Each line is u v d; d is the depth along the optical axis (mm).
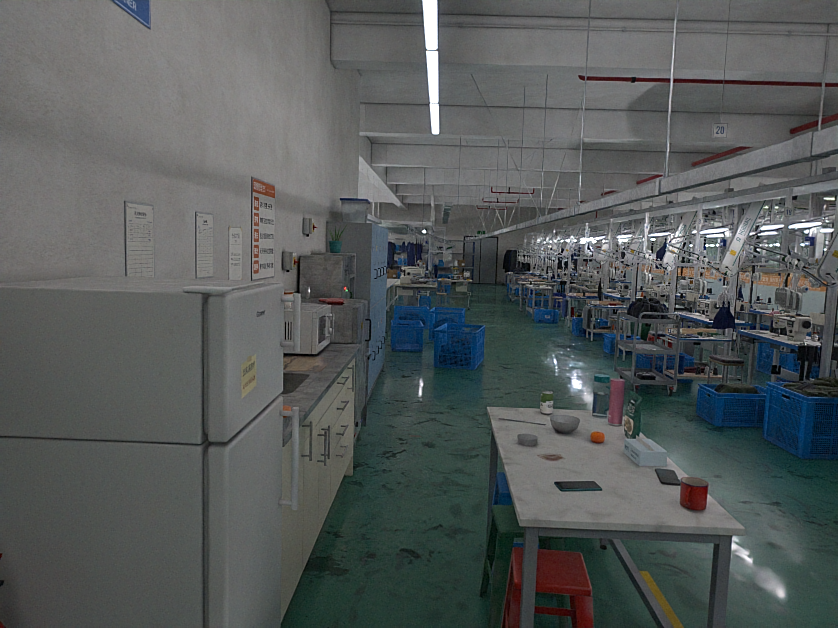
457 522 3621
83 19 1942
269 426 1901
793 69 5950
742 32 5909
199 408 1513
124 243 2243
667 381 7026
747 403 5843
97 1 2016
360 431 5333
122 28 2177
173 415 1516
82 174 1966
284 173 4470
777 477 4544
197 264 2913
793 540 3532
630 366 8856
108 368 1508
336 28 6022
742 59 5953
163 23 2489
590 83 8250
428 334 11452
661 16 5858
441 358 8295
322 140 5823
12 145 1643
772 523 3750
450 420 5767
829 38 5913
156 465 1529
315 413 2891
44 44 1759
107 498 1541
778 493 4234
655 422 5931
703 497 2061
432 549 3287
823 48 5924
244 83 3514
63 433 1527
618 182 17237
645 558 3265
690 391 7344
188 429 1518
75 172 1928
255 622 1823
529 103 9478
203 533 1557
